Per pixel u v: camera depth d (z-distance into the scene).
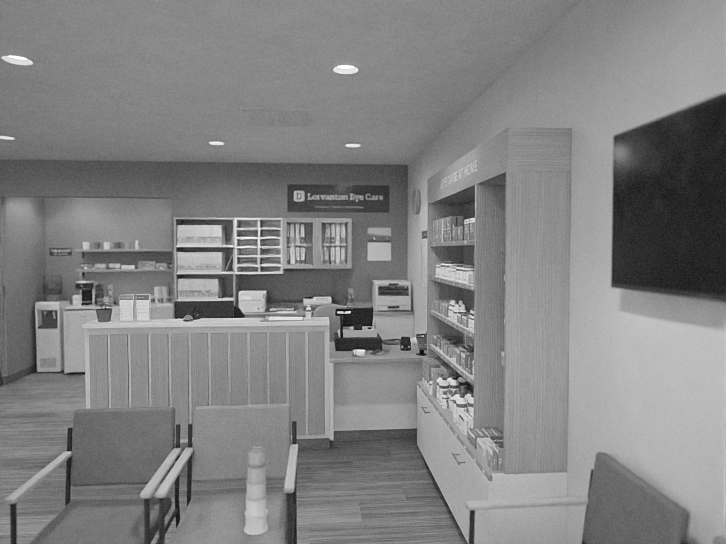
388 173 6.742
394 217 6.768
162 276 7.510
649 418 1.854
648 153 1.731
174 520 3.194
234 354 4.212
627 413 1.985
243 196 6.597
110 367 4.133
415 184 6.245
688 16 1.652
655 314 1.819
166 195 6.516
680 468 1.696
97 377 4.127
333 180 6.685
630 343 1.965
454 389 3.533
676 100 1.709
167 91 3.636
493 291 2.890
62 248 7.384
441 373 3.696
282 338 4.240
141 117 4.346
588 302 2.268
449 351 3.614
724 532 1.494
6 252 6.453
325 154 6.027
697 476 1.620
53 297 7.074
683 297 1.679
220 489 3.608
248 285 6.640
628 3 1.970
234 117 4.347
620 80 2.023
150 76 3.322
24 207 6.854
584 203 2.299
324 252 6.414
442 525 3.134
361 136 5.075
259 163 6.599
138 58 3.010
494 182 2.788
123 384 4.146
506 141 2.402
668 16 1.746
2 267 6.382
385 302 6.347
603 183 2.146
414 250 6.325
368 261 6.759
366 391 4.496
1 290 6.389
